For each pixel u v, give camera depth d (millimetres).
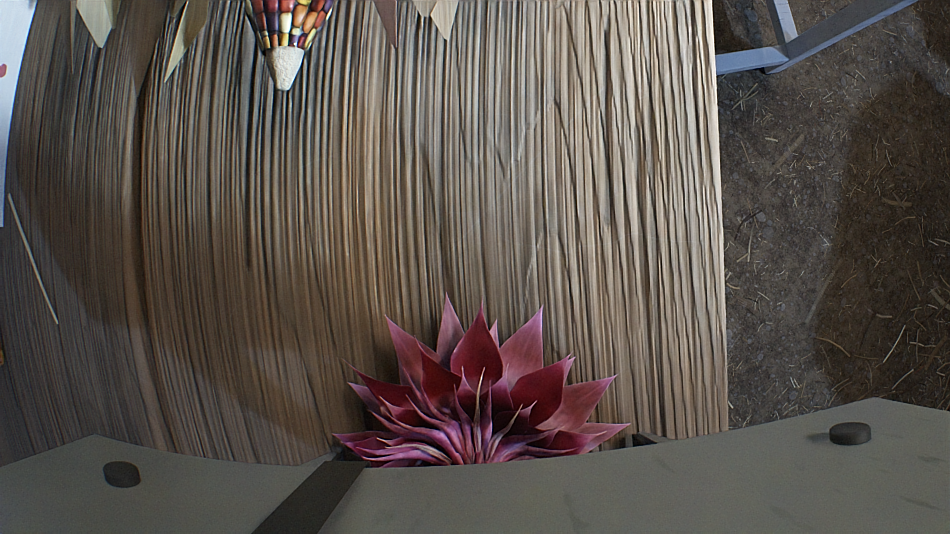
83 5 73
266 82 124
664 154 165
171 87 111
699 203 168
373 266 135
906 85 1323
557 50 154
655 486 55
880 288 1279
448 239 143
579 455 67
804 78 1216
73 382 87
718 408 169
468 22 145
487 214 147
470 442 123
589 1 158
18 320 72
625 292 160
